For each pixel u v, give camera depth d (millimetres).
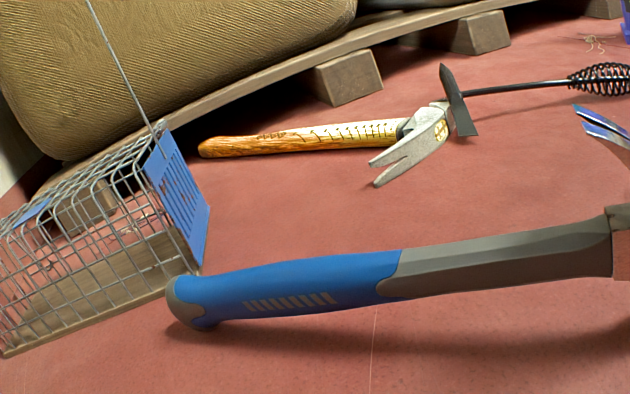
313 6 594
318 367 249
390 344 241
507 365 195
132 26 553
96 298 418
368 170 427
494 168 341
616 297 189
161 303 375
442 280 195
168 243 452
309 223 386
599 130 120
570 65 475
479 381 196
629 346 163
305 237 370
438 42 729
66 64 556
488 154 364
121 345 347
